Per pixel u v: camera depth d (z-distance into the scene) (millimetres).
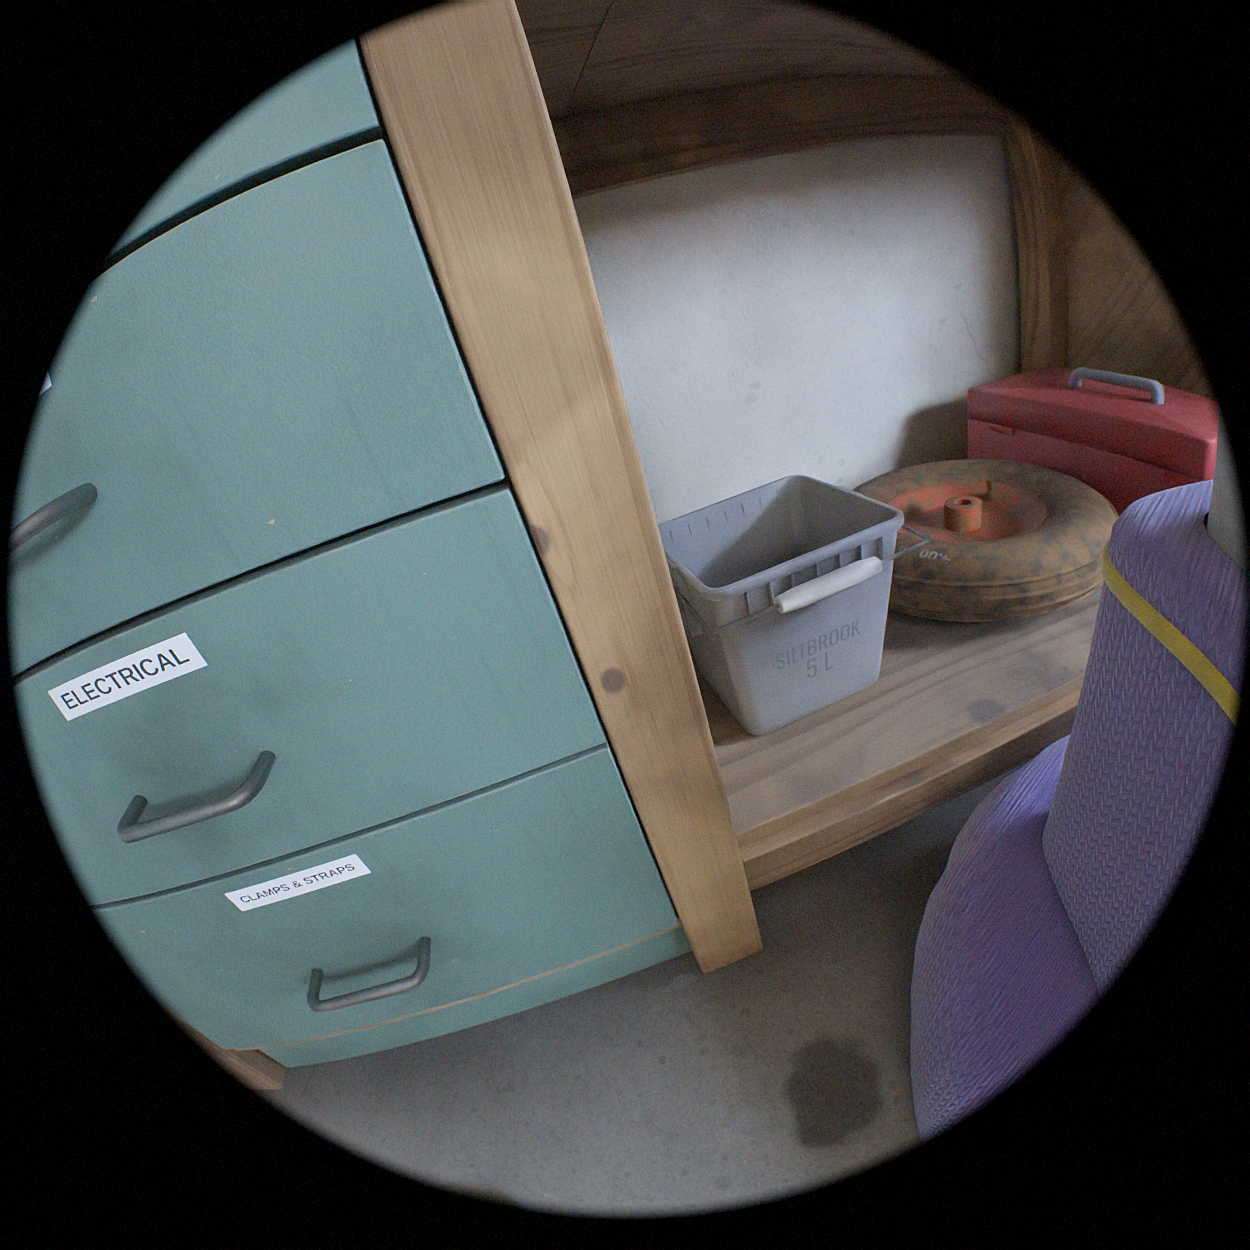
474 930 418
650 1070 463
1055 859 347
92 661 259
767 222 791
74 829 298
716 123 675
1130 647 244
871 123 710
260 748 306
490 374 252
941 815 609
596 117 643
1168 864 213
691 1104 429
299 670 292
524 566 297
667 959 553
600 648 331
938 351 947
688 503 963
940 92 700
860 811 476
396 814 350
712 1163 380
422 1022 513
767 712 539
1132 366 788
